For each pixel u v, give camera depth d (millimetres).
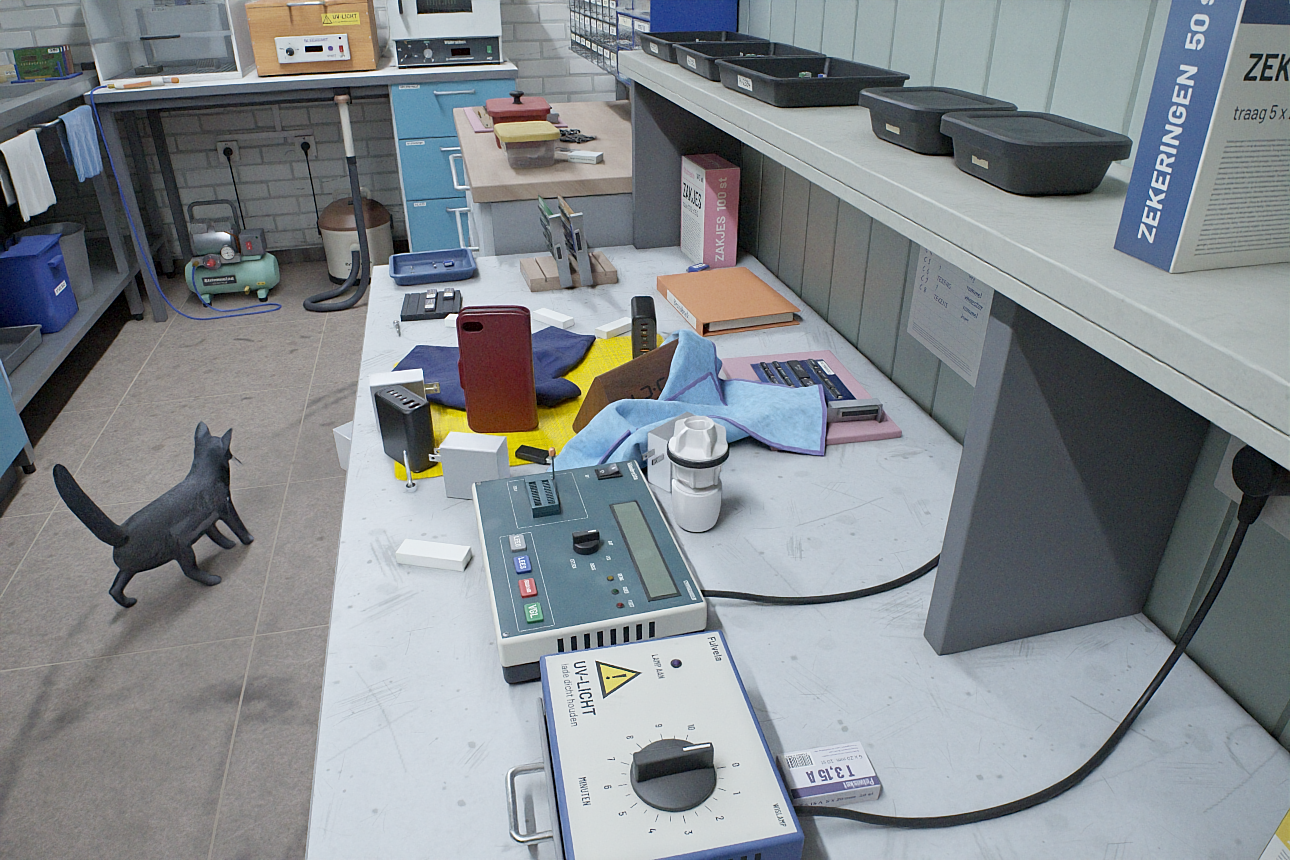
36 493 2209
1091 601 660
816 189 1215
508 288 1353
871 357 1115
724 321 1187
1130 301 391
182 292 3542
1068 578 639
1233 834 506
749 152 1457
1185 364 364
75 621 1777
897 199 587
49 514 2124
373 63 3082
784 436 913
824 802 528
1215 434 601
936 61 886
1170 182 414
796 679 628
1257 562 576
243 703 1586
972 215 515
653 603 631
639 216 1495
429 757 567
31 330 2574
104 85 2831
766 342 1164
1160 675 578
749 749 492
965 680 625
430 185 3228
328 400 2670
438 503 830
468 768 560
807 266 1280
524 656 608
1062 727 584
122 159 2954
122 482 2257
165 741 1504
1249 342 349
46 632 1746
